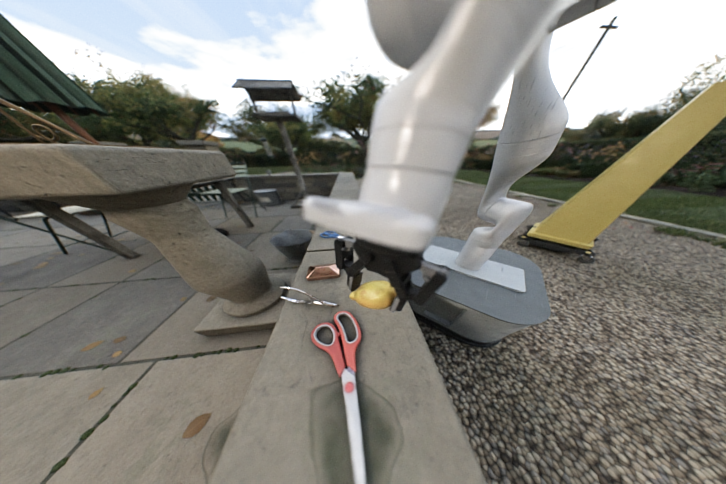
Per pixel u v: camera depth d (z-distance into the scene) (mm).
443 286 514
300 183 2205
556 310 699
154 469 403
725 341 574
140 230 394
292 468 144
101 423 476
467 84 72
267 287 748
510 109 262
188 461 413
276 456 150
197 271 503
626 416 416
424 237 71
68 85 809
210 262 510
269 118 1675
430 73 71
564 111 244
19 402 521
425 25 79
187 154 366
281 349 234
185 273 502
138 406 508
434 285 143
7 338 713
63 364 617
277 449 154
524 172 326
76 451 431
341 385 196
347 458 149
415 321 270
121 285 1005
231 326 662
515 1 57
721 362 517
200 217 477
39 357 641
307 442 157
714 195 2338
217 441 442
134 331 731
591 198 880
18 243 1561
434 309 595
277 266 1151
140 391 541
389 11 80
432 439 157
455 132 85
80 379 573
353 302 307
